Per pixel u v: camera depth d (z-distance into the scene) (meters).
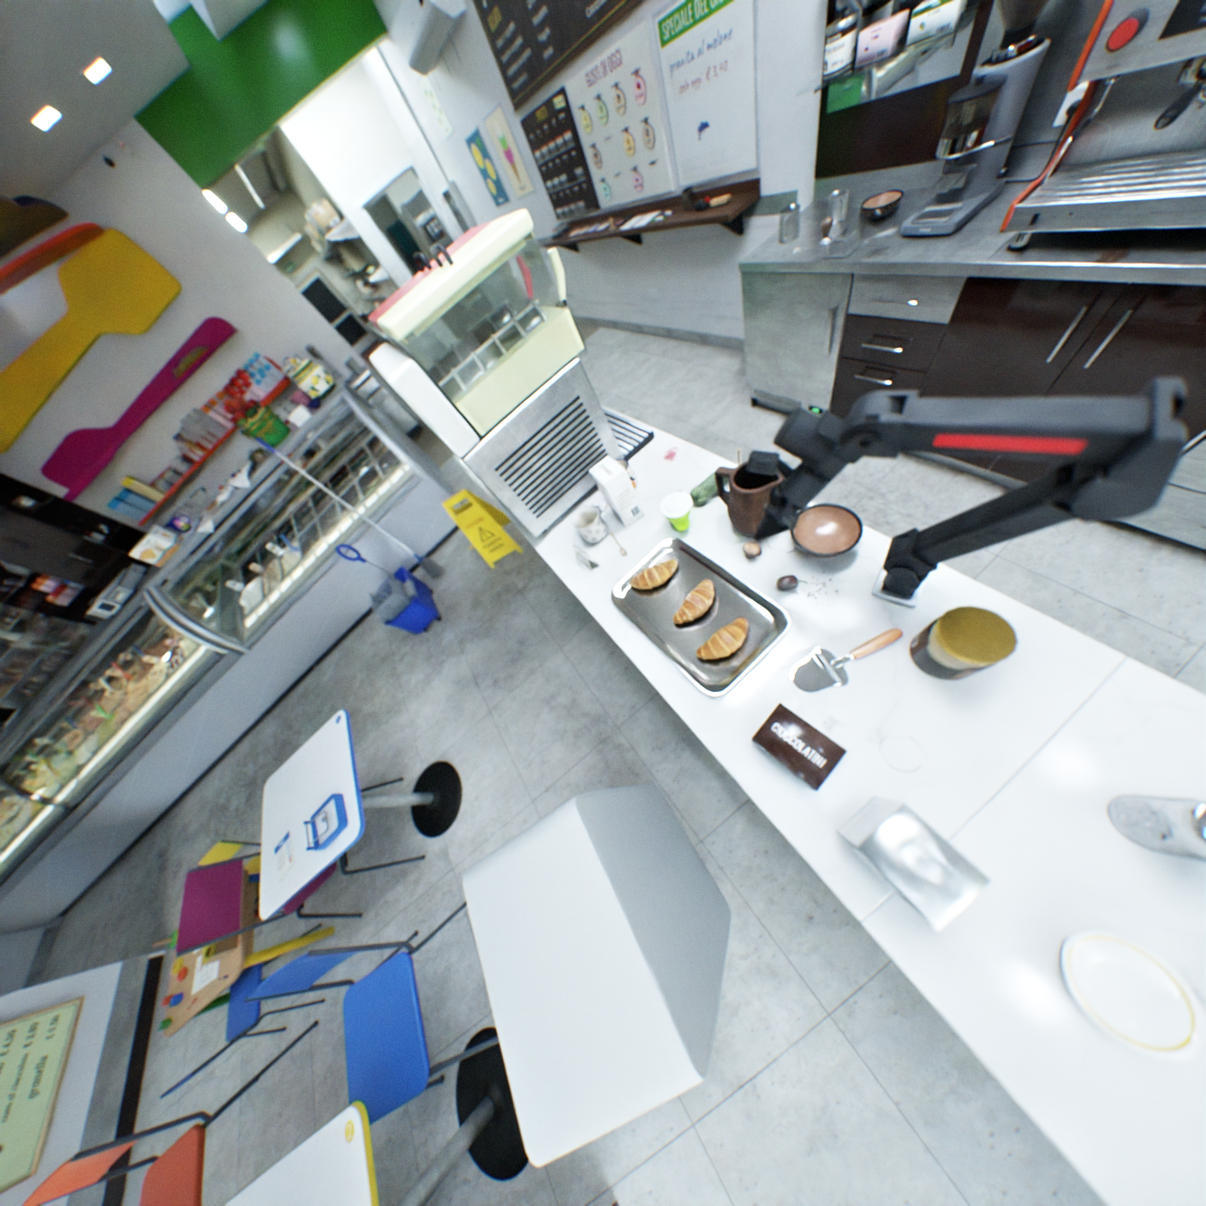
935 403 0.371
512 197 3.289
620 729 1.670
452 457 3.849
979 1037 0.382
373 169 4.003
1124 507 0.313
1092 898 0.394
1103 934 0.370
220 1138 1.491
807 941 1.060
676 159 1.891
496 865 0.780
